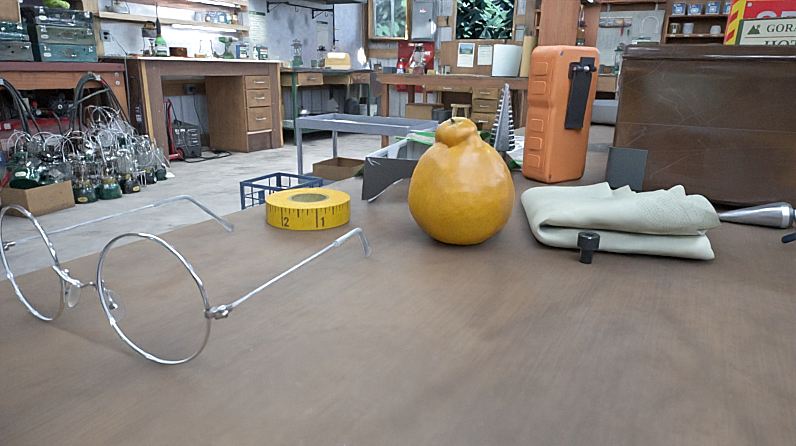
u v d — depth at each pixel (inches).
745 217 15.73
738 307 10.27
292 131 292.41
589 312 9.91
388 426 6.65
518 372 7.90
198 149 211.39
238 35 242.84
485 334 9.00
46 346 8.29
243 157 215.36
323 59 279.78
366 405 7.05
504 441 6.43
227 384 7.43
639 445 6.42
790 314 10.03
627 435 6.59
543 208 13.57
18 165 128.12
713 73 16.50
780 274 12.02
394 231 14.44
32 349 8.19
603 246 12.84
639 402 7.25
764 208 15.54
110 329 8.86
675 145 17.58
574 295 10.64
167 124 196.86
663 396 7.40
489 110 278.74
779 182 16.40
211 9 227.05
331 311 9.69
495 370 7.93
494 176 12.34
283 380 7.55
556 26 181.19
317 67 267.12
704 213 12.46
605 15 261.42
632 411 7.06
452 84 213.68
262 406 6.97
